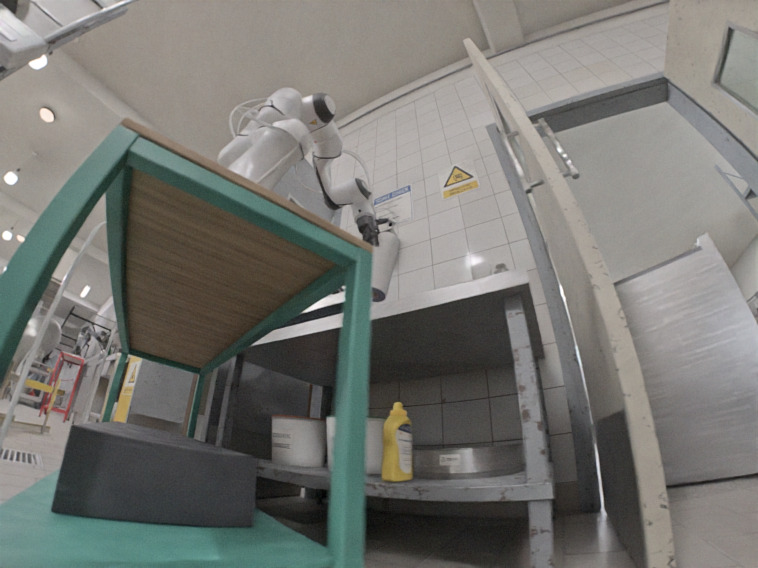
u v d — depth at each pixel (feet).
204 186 0.971
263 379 4.283
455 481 1.874
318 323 2.709
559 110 5.244
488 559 1.682
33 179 10.849
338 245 1.348
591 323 1.982
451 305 2.173
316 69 8.599
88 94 7.312
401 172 6.725
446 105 7.204
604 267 1.661
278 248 1.452
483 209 5.025
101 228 15.062
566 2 6.073
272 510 3.094
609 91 4.642
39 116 8.037
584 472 2.622
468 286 2.099
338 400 1.122
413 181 6.340
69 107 8.109
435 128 6.914
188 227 1.291
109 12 2.289
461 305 2.171
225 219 1.256
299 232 1.218
